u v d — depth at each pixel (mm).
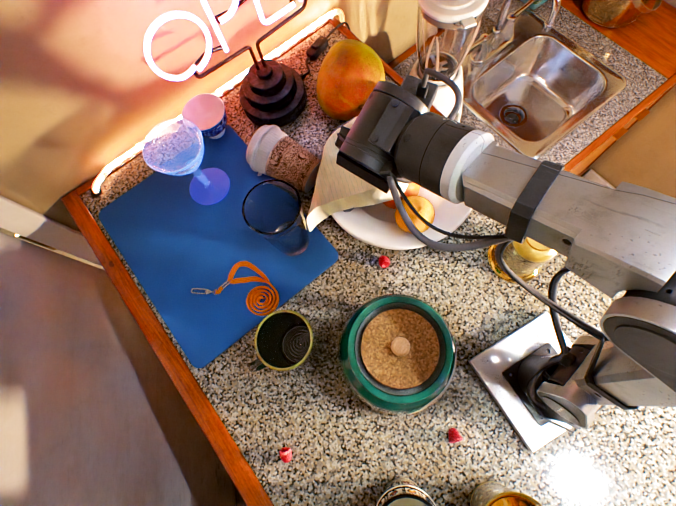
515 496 463
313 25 828
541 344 597
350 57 668
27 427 707
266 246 697
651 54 1070
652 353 222
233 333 655
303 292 669
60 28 557
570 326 616
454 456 575
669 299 206
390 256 675
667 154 1402
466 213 641
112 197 760
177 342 662
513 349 598
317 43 810
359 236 645
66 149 698
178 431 1204
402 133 309
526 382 551
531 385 518
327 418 605
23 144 644
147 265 706
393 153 318
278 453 596
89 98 656
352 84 665
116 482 899
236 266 689
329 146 591
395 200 329
